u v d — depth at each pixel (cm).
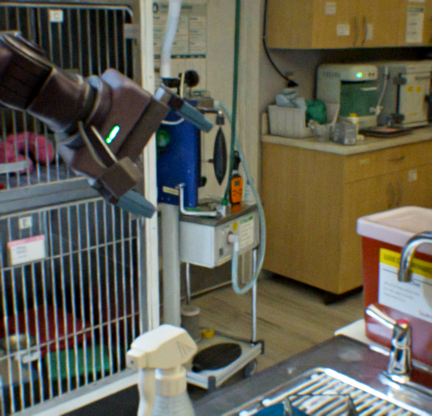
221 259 265.8
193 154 251.0
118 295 269.5
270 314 373.1
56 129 60.0
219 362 285.1
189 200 256.1
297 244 394.2
